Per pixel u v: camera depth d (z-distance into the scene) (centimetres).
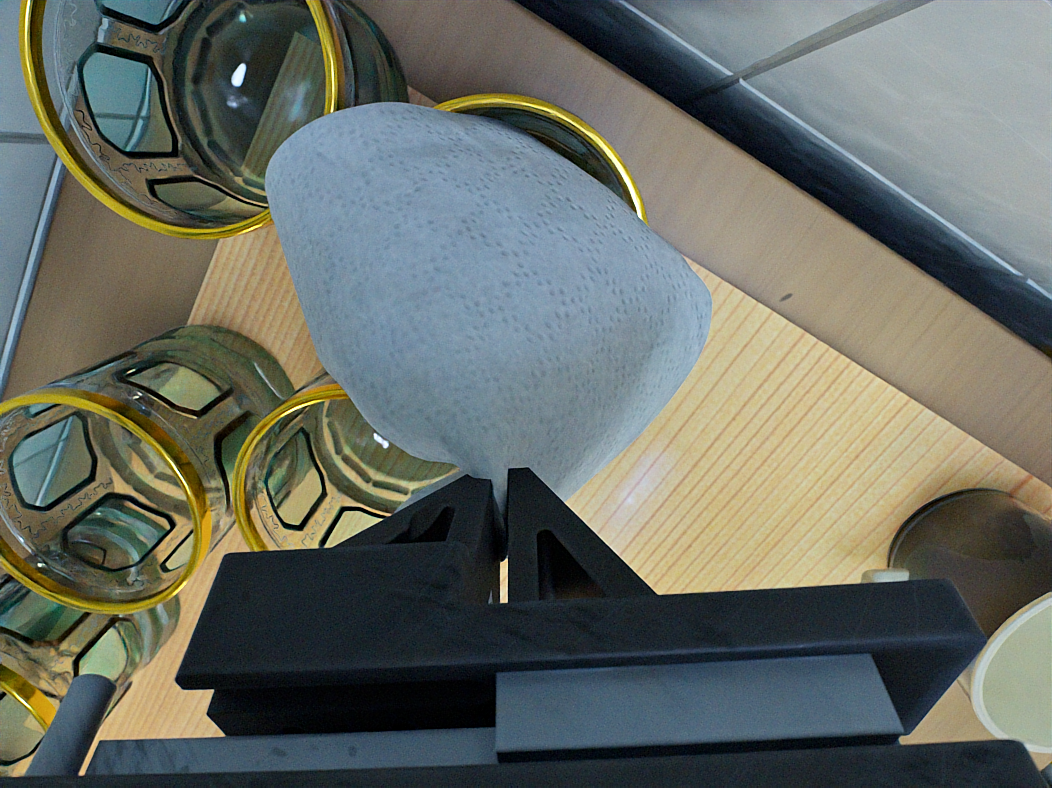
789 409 28.3
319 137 14.6
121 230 27.1
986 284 30.8
